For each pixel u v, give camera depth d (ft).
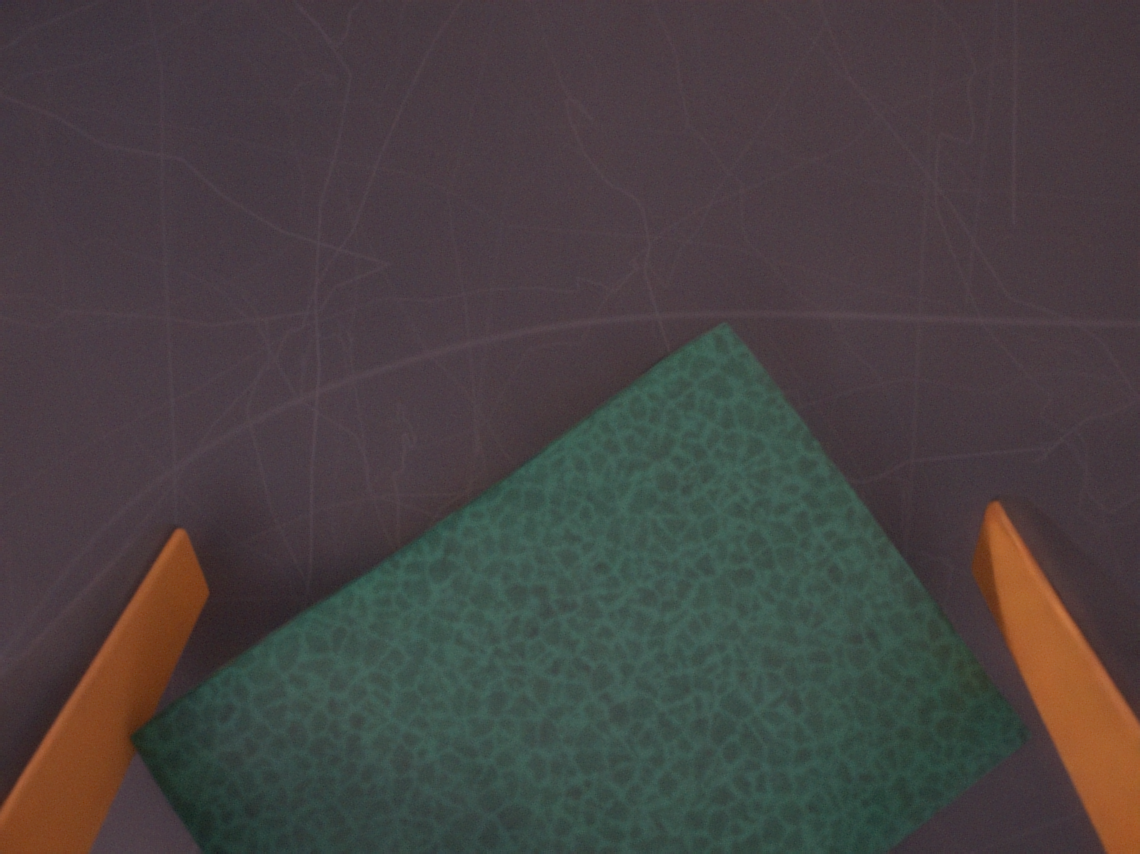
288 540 0.395
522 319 0.413
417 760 0.311
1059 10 0.446
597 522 0.325
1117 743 0.261
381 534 0.397
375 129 0.421
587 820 0.311
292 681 0.312
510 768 0.312
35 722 0.276
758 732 0.318
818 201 0.427
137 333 0.404
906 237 0.426
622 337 0.414
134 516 0.393
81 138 0.415
